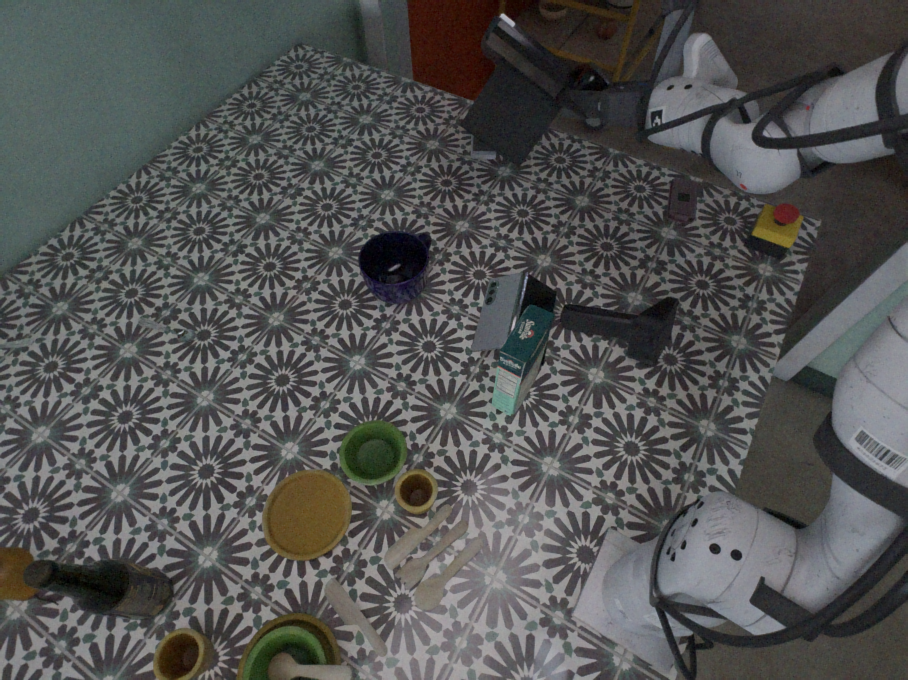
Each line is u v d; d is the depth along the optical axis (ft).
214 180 3.668
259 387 2.834
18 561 2.264
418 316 3.045
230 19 4.058
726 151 1.676
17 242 3.438
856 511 1.132
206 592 2.322
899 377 0.984
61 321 3.087
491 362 2.879
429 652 2.185
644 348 2.715
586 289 3.115
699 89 1.863
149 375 2.888
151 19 3.550
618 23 7.756
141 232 3.433
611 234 3.329
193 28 3.833
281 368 2.891
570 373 2.833
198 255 3.321
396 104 4.054
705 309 3.022
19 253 3.479
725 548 1.317
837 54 8.986
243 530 2.454
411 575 2.320
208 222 3.465
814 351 5.351
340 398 2.789
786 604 1.239
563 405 2.738
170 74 3.836
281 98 4.127
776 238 3.092
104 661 2.197
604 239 3.309
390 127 3.915
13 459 2.659
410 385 2.819
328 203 3.528
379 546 2.404
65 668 2.187
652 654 2.130
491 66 8.381
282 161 3.752
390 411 2.744
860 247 6.826
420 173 3.655
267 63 4.547
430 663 2.165
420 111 4.003
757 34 9.347
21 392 2.853
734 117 1.751
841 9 9.694
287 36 4.606
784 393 5.802
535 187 3.559
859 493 1.077
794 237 3.050
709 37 1.896
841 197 7.285
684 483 2.517
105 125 3.595
